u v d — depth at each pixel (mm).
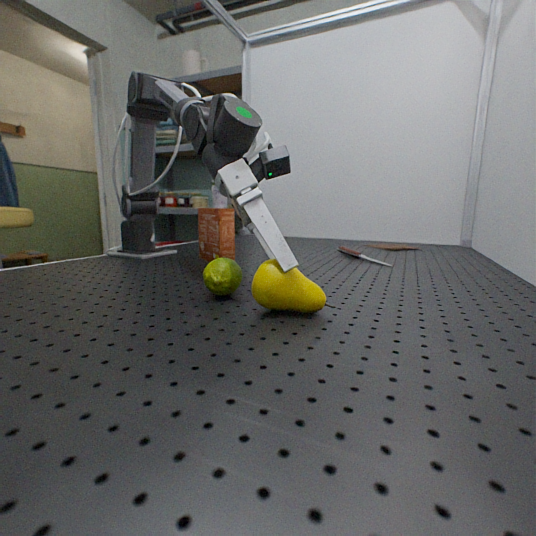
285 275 366
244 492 141
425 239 1180
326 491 142
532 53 659
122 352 274
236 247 1004
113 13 2047
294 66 1287
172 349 282
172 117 2445
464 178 1098
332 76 1231
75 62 3022
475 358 270
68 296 441
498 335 321
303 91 1287
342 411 198
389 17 1122
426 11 1074
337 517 130
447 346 293
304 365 256
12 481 147
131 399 208
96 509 133
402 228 1208
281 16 2000
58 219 3383
